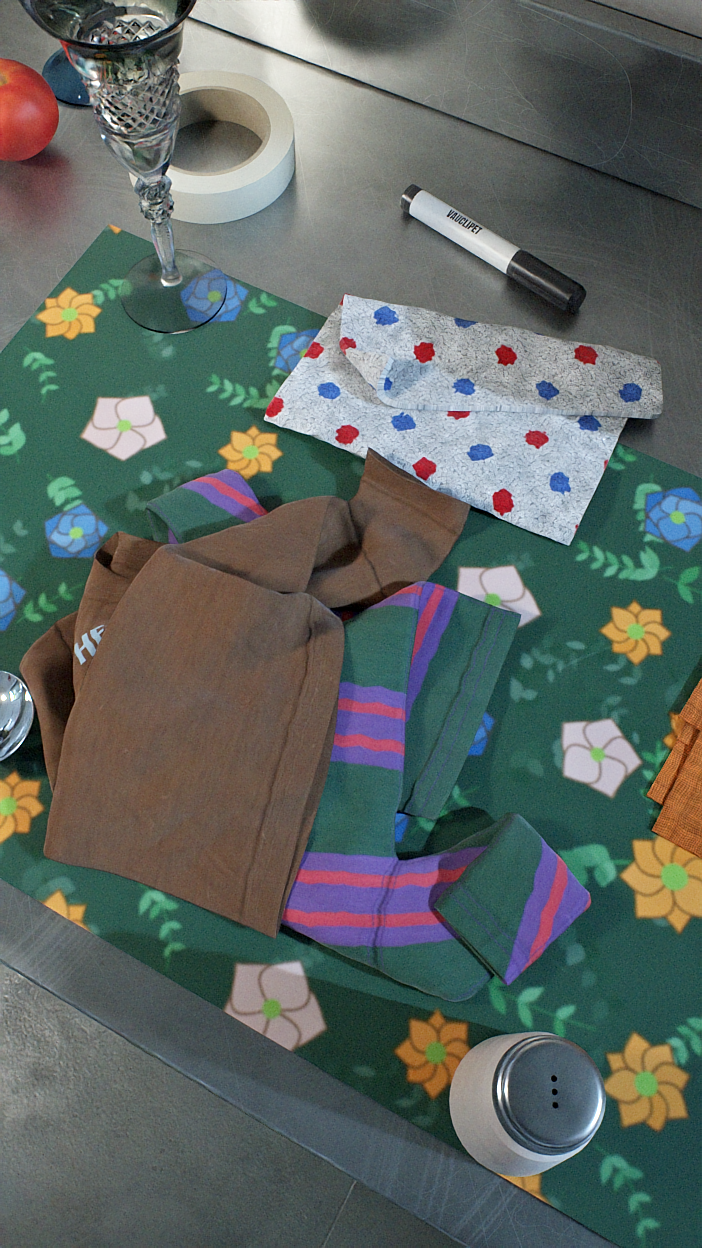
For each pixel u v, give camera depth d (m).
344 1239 1.231
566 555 0.613
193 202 0.708
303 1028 0.509
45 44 0.798
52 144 0.755
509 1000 0.514
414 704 0.566
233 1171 1.261
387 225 0.721
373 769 0.538
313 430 0.639
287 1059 0.507
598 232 0.718
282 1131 0.494
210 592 0.547
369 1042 0.507
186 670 0.547
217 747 0.525
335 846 0.527
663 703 0.576
